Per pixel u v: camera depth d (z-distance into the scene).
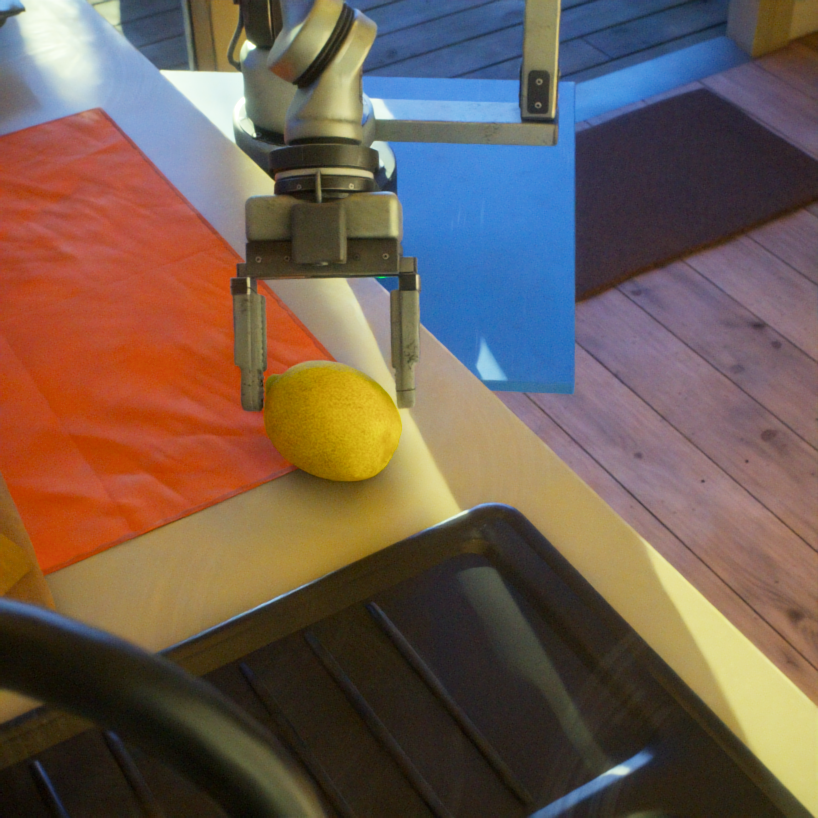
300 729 0.809
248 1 1.259
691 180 2.868
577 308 2.576
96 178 1.235
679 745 0.792
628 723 0.809
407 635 0.858
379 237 0.917
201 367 1.046
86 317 1.092
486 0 3.473
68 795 0.779
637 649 0.840
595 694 0.824
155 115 1.313
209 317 1.090
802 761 0.791
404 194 1.450
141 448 0.984
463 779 0.783
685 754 0.788
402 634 0.859
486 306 1.312
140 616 0.874
